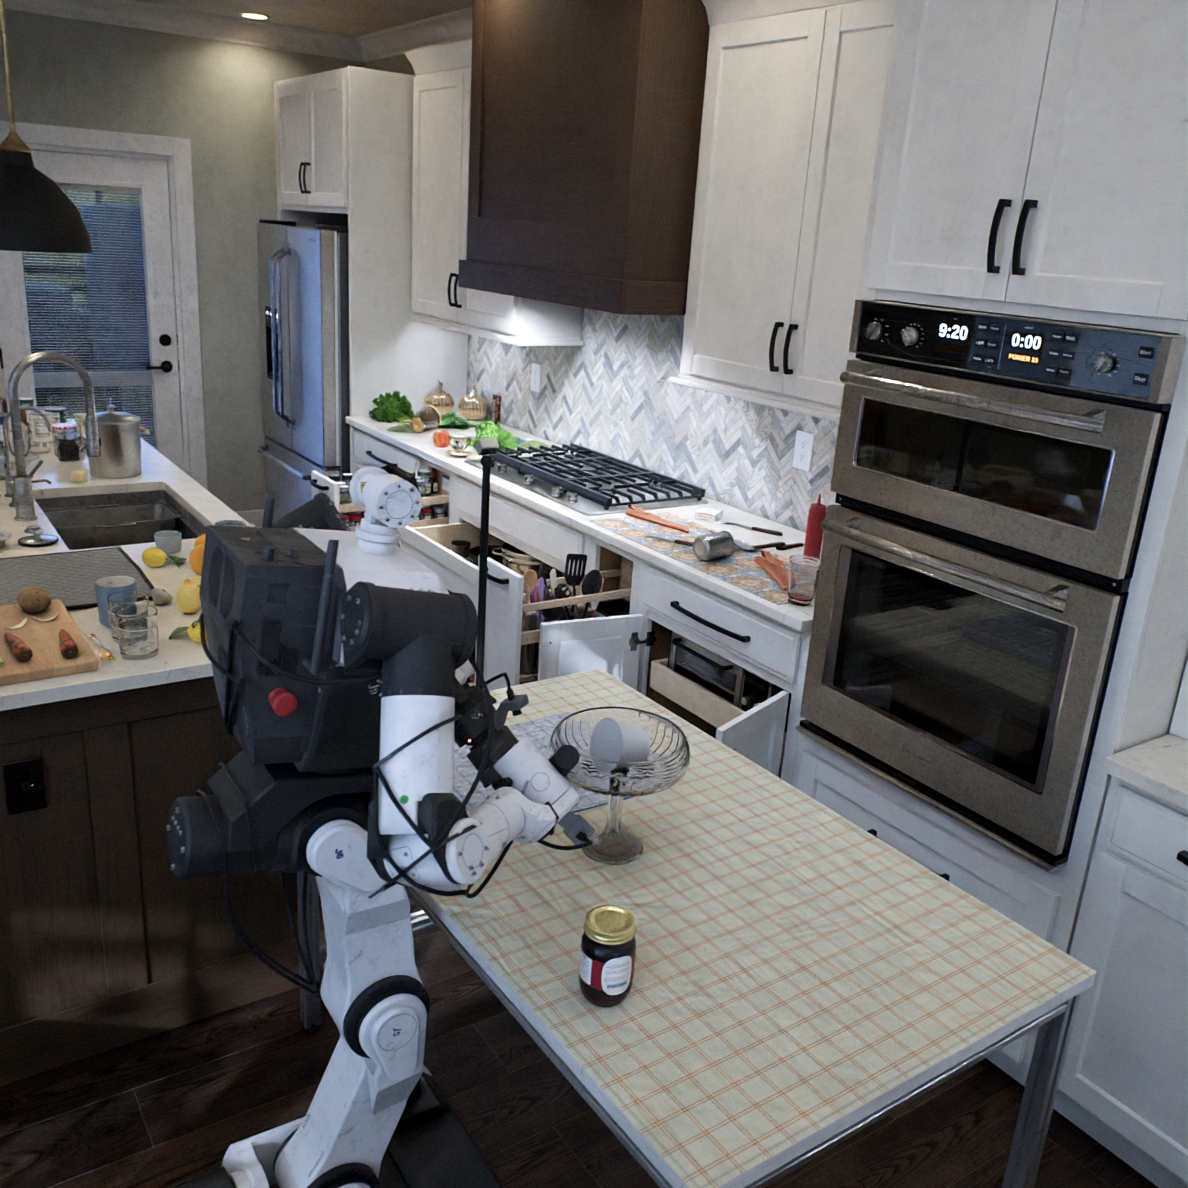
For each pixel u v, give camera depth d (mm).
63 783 2246
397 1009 1703
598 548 3633
